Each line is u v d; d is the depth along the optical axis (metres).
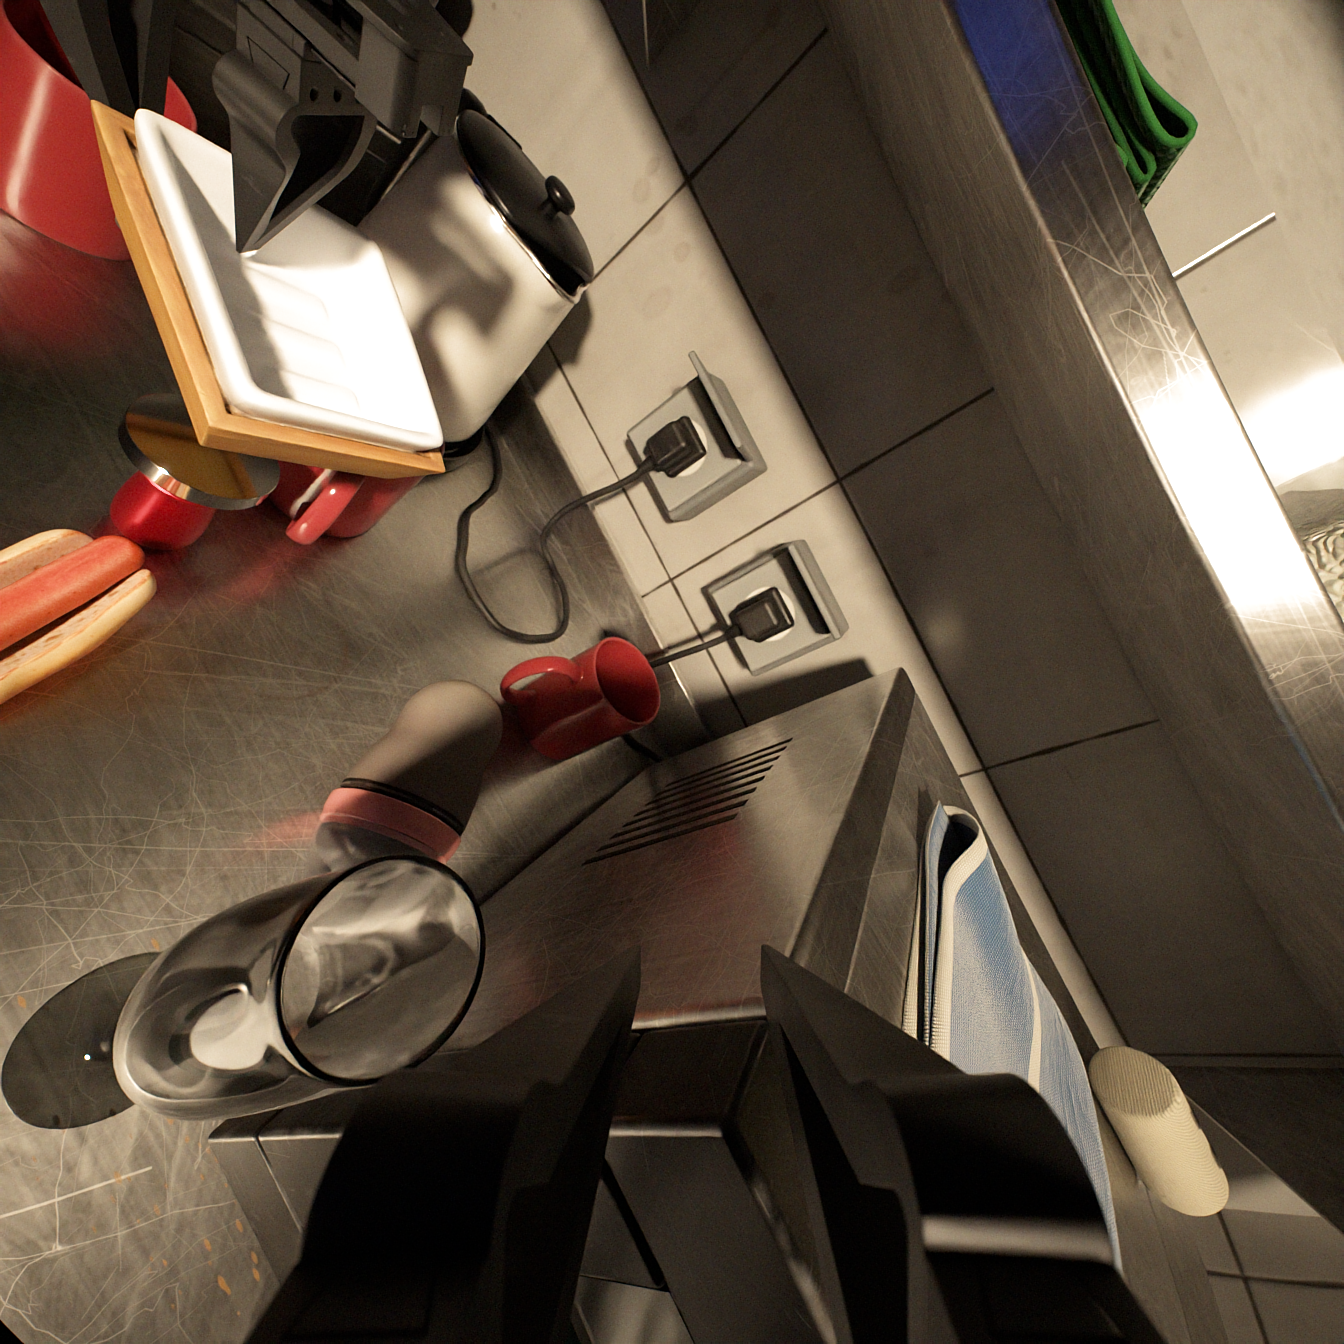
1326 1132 0.430
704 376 0.434
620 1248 0.140
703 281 0.516
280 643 0.357
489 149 0.377
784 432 0.519
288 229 0.256
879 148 0.439
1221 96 0.365
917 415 0.471
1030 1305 0.055
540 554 0.603
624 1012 0.118
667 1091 0.133
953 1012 0.214
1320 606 0.190
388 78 0.187
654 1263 0.138
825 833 0.224
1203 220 0.379
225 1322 0.242
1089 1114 0.279
